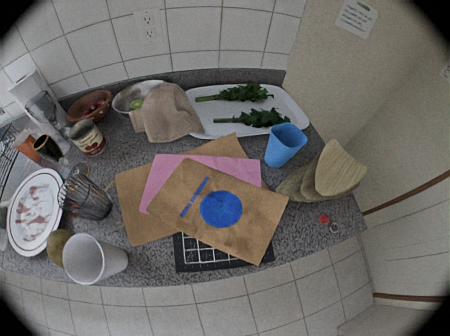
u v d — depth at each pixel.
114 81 0.439
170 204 0.309
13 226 0.214
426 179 0.551
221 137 0.387
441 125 0.417
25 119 0.383
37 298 0.595
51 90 0.363
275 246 0.283
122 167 0.352
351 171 0.325
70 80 0.368
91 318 0.654
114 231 0.274
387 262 0.785
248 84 0.503
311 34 0.398
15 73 0.235
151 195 0.319
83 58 0.326
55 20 0.185
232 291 0.912
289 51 0.459
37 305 0.557
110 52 0.346
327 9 0.304
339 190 0.274
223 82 0.536
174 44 0.387
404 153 0.689
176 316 0.784
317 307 0.827
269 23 0.361
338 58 0.486
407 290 0.544
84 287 0.783
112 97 0.476
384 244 0.845
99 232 0.269
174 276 0.244
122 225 0.283
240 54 0.458
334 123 0.904
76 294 0.734
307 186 0.292
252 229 0.295
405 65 0.474
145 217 0.296
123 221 0.288
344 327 0.667
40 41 0.209
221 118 0.431
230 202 0.319
